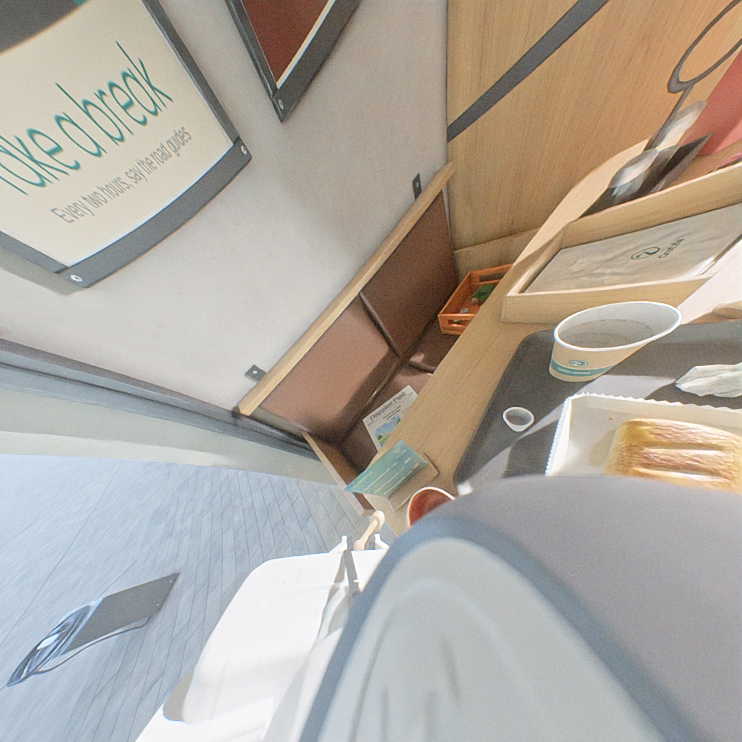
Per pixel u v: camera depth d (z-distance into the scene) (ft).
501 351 1.334
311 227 1.845
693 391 0.867
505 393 1.162
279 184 1.629
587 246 1.351
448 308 2.746
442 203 2.555
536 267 1.362
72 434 1.501
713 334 0.939
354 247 2.170
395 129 2.070
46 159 1.162
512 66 2.029
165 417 1.585
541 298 1.182
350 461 2.649
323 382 2.340
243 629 0.423
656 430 0.775
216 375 1.794
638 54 1.796
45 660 4.174
